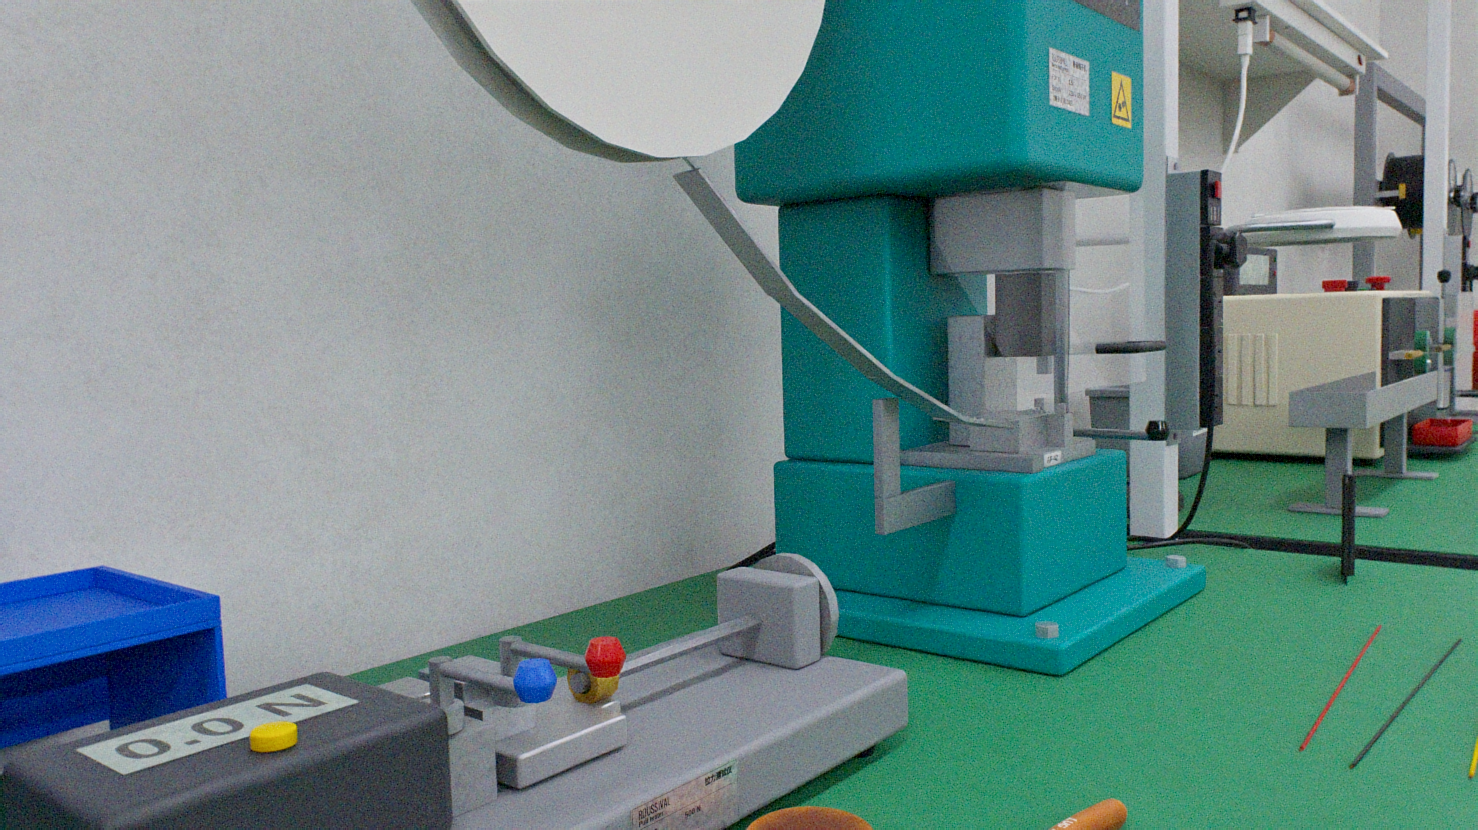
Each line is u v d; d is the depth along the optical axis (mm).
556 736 515
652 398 1098
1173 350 1210
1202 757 628
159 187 739
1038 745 652
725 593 684
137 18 726
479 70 584
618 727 538
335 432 841
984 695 741
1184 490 1546
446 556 920
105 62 712
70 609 623
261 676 802
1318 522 1291
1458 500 1405
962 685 762
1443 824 539
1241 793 580
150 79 733
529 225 976
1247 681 752
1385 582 1006
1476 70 3400
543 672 440
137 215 729
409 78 880
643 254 1083
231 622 785
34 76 682
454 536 925
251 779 390
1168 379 1216
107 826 356
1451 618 886
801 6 748
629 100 630
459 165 918
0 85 668
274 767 397
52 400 694
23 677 648
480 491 944
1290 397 1316
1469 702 701
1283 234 1294
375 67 857
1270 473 1678
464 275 925
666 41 651
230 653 785
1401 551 1143
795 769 571
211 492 771
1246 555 1132
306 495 825
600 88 613
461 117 919
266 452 800
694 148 672
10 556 679
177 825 370
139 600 640
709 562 1170
